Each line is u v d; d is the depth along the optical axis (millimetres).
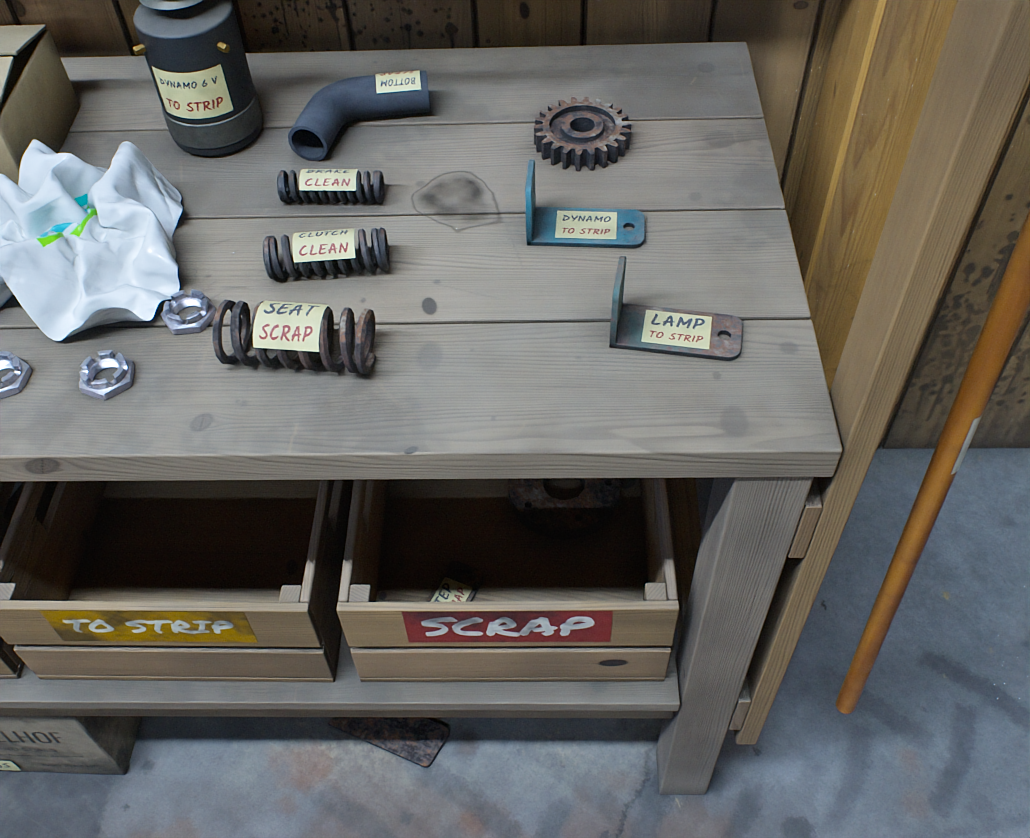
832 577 1764
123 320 982
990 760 1557
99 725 1503
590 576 1381
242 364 954
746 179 1094
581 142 1119
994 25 576
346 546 1215
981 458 1909
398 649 1244
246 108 1130
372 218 1078
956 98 630
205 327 984
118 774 1589
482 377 932
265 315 908
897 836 1493
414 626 1187
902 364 785
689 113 1172
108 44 1307
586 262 1023
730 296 985
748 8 1251
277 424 907
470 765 1583
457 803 1548
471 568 1388
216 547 1432
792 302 977
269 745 1615
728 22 1266
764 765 1566
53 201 1020
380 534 1411
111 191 1013
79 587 1400
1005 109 609
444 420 902
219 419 913
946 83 645
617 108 1146
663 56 1247
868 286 803
